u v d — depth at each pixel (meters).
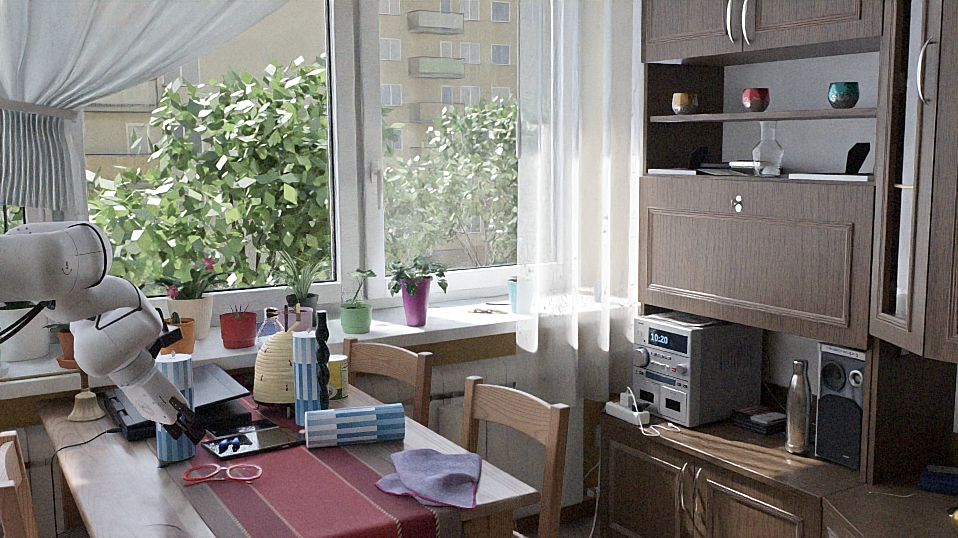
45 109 2.100
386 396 2.910
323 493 1.726
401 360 2.477
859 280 2.373
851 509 2.257
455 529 1.636
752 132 3.093
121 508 1.666
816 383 2.949
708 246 2.812
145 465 1.888
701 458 2.686
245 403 2.328
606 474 3.081
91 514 1.641
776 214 2.583
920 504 2.284
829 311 2.458
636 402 2.959
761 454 2.656
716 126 3.187
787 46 2.510
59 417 2.226
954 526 2.106
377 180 3.050
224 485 1.771
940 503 2.289
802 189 2.502
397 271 2.838
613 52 3.364
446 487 1.718
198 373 2.354
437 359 3.128
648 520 2.918
